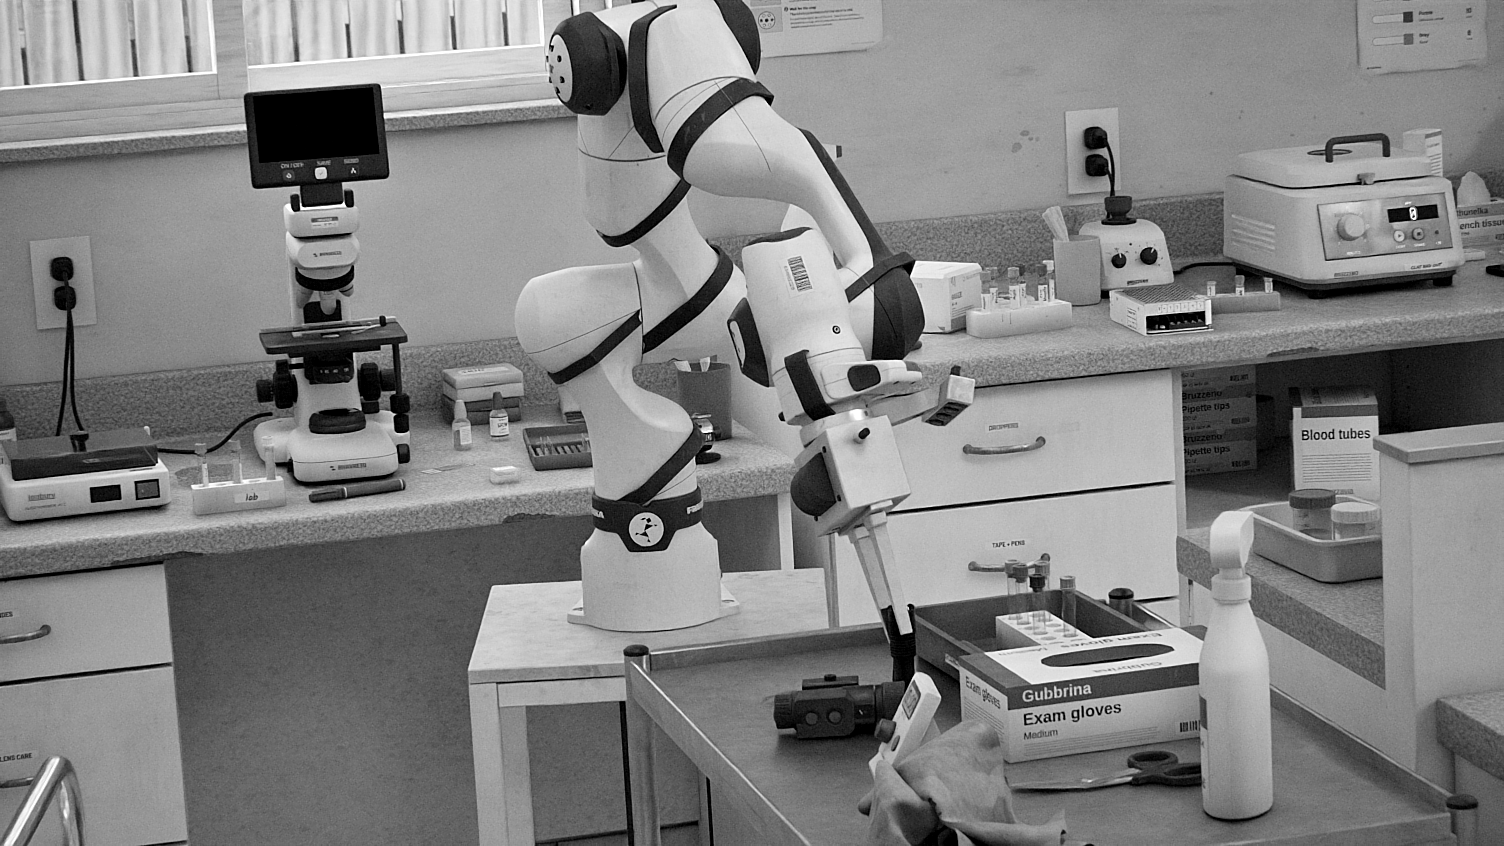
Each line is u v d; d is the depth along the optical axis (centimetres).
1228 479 550.3
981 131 560.7
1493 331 516.2
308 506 484.7
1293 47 571.2
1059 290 535.6
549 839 562.0
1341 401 531.3
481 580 549.4
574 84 372.7
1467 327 515.0
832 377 341.5
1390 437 321.2
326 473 496.6
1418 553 318.1
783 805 313.4
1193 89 568.2
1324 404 529.7
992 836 290.6
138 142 525.9
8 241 526.6
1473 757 314.2
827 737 333.3
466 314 545.2
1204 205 569.5
